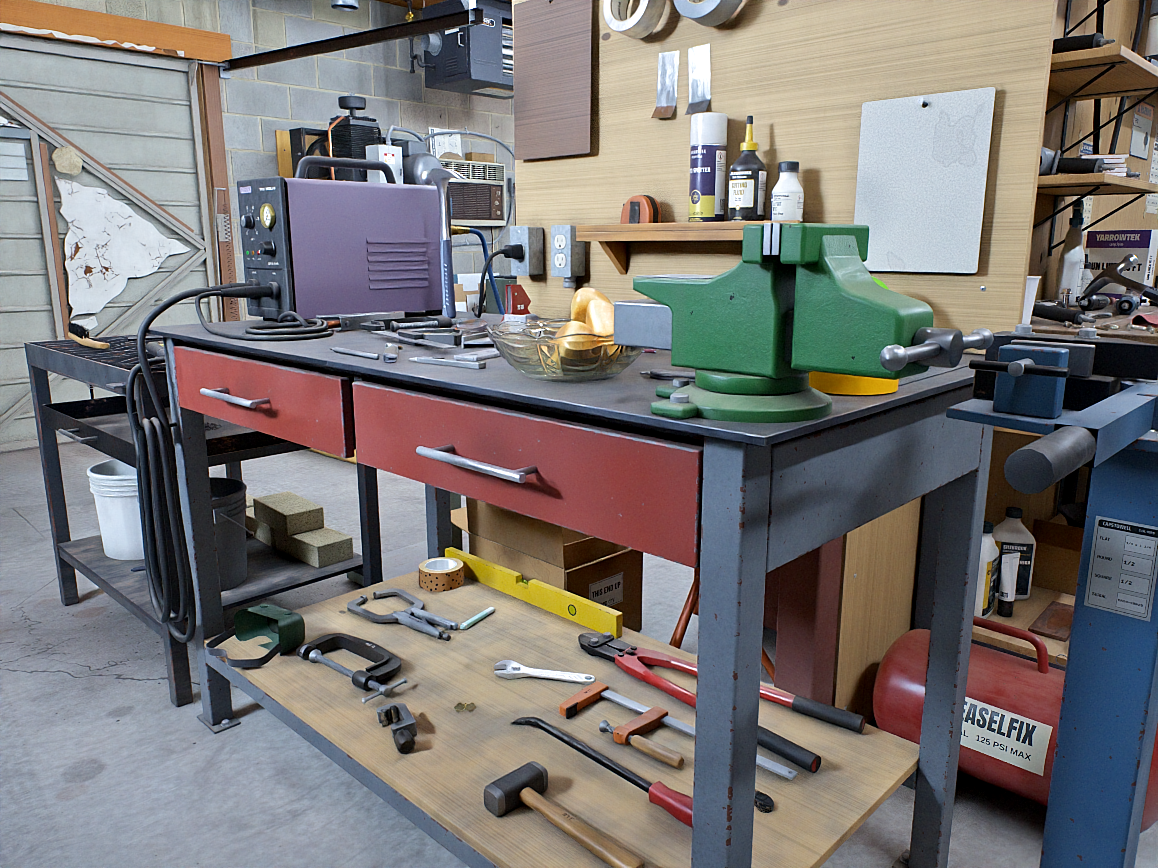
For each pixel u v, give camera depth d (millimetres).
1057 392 852
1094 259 2446
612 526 957
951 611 1360
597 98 1751
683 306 888
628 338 968
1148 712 897
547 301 1946
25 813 1655
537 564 2240
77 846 1564
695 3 1472
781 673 1765
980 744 1598
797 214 1428
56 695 2088
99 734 1922
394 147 4940
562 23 1759
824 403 850
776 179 1500
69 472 4134
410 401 1192
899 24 1315
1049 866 988
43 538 3206
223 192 5074
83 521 3401
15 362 4522
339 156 5045
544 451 1015
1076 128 2362
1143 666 888
